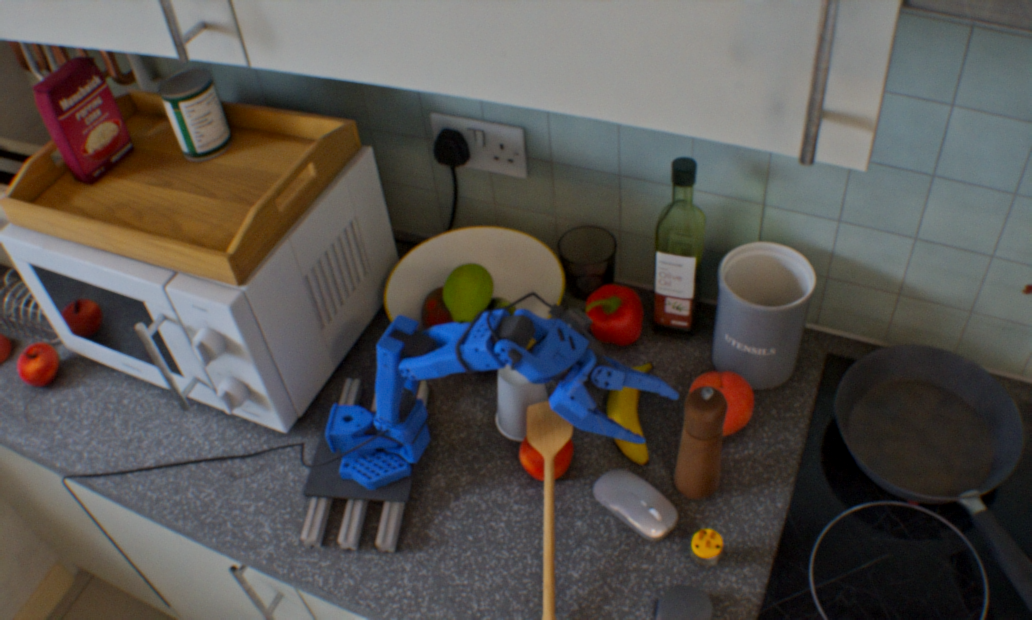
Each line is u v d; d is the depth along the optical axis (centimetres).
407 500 103.9
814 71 56.4
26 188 111.8
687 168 103.3
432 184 133.5
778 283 114.7
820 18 53.6
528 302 126.8
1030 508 97.3
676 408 113.9
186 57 81.0
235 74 133.8
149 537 134.4
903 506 99.6
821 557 96.1
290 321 108.5
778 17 59.1
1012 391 110.6
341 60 78.8
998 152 91.5
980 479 100.4
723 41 62.3
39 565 189.8
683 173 103.2
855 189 103.3
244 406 113.4
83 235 105.1
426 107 122.8
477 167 125.9
